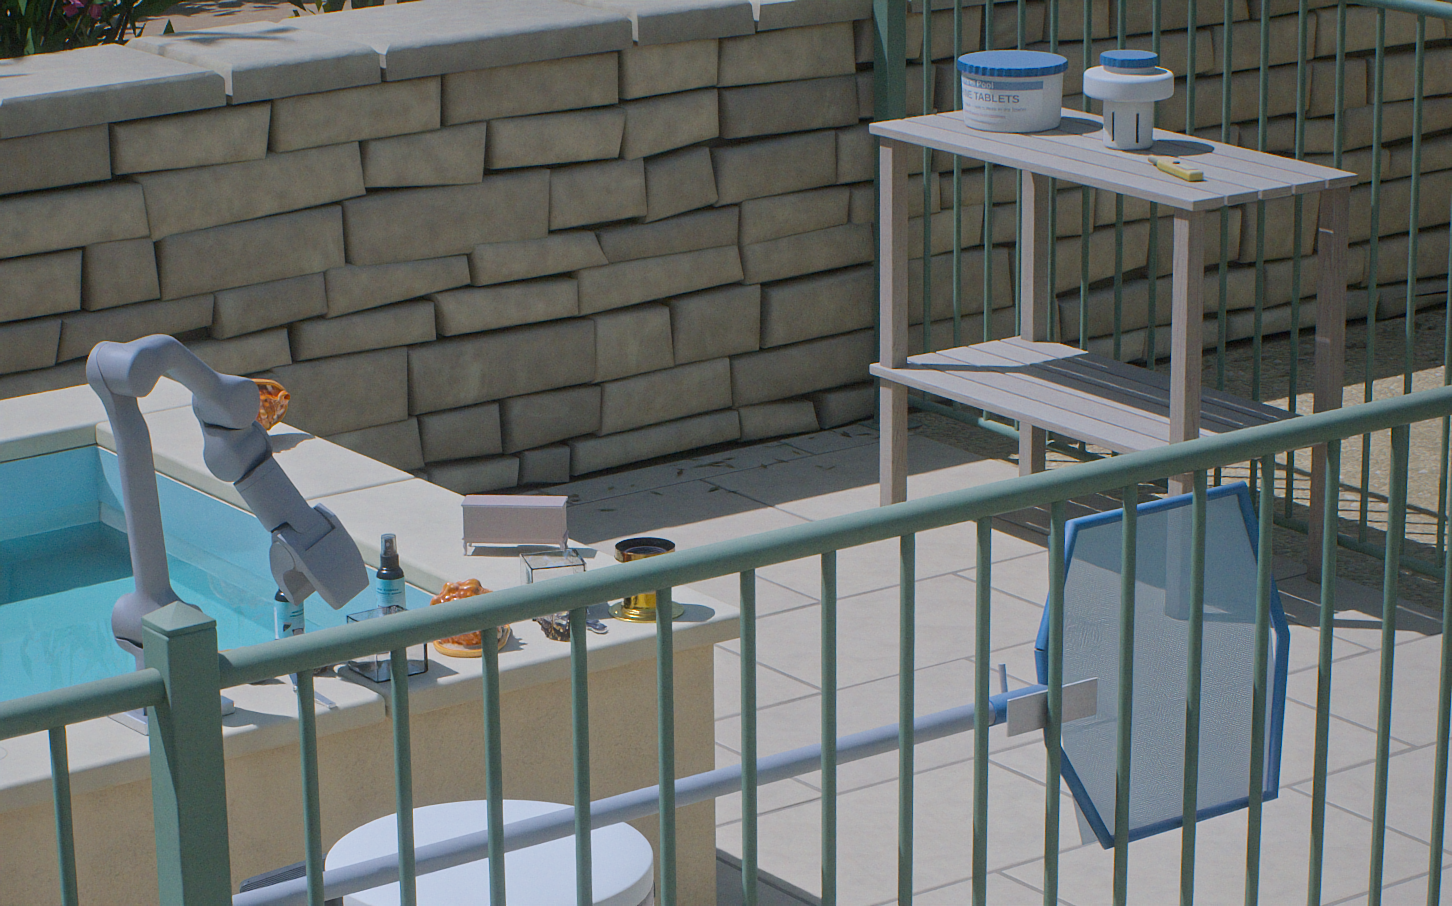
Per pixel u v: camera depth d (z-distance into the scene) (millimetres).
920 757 6375
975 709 3912
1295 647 6871
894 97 8041
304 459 6207
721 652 6900
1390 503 4172
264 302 7417
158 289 7289
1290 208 8895
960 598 7173
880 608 7126
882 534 3754
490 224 7666
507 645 5296
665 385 8016
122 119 7117
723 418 8134
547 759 5332
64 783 3321
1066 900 5782
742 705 3736
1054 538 3901
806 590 7237
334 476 6108
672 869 3734
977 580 3863
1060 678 3955
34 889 4924
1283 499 7757
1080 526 4029
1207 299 8834
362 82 7384
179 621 3327
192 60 7339
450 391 7722
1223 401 7302
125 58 7356
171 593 4997
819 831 6067
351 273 7509
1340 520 7614
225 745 4991
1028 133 7318
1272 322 8972
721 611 5419
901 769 3875
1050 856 4023
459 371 7720
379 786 5185
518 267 7727
